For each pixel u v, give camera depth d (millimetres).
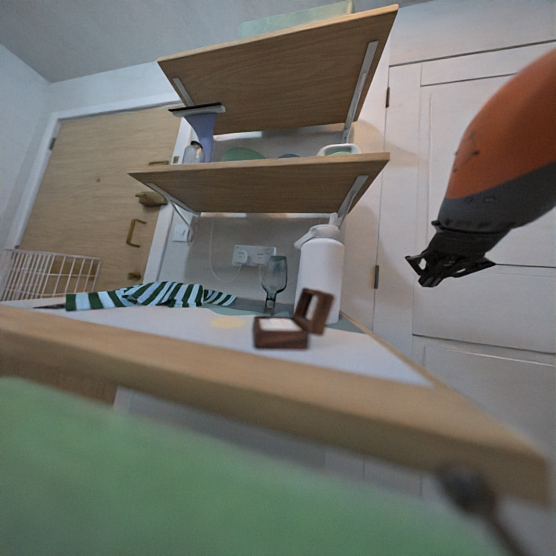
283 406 94
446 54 501
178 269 570
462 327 398
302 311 213
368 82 400
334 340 191
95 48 734
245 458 70
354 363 139
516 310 383
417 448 80
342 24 315
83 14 636
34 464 65
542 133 137
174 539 51
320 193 370
